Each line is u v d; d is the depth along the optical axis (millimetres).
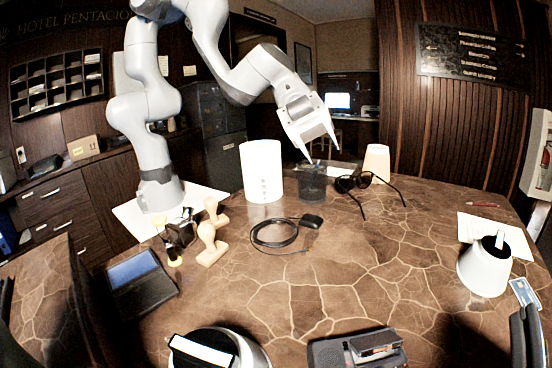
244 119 2022
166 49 1537
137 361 152
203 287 290
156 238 408
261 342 205
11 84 406
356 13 2906
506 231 299
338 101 3848
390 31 1233
